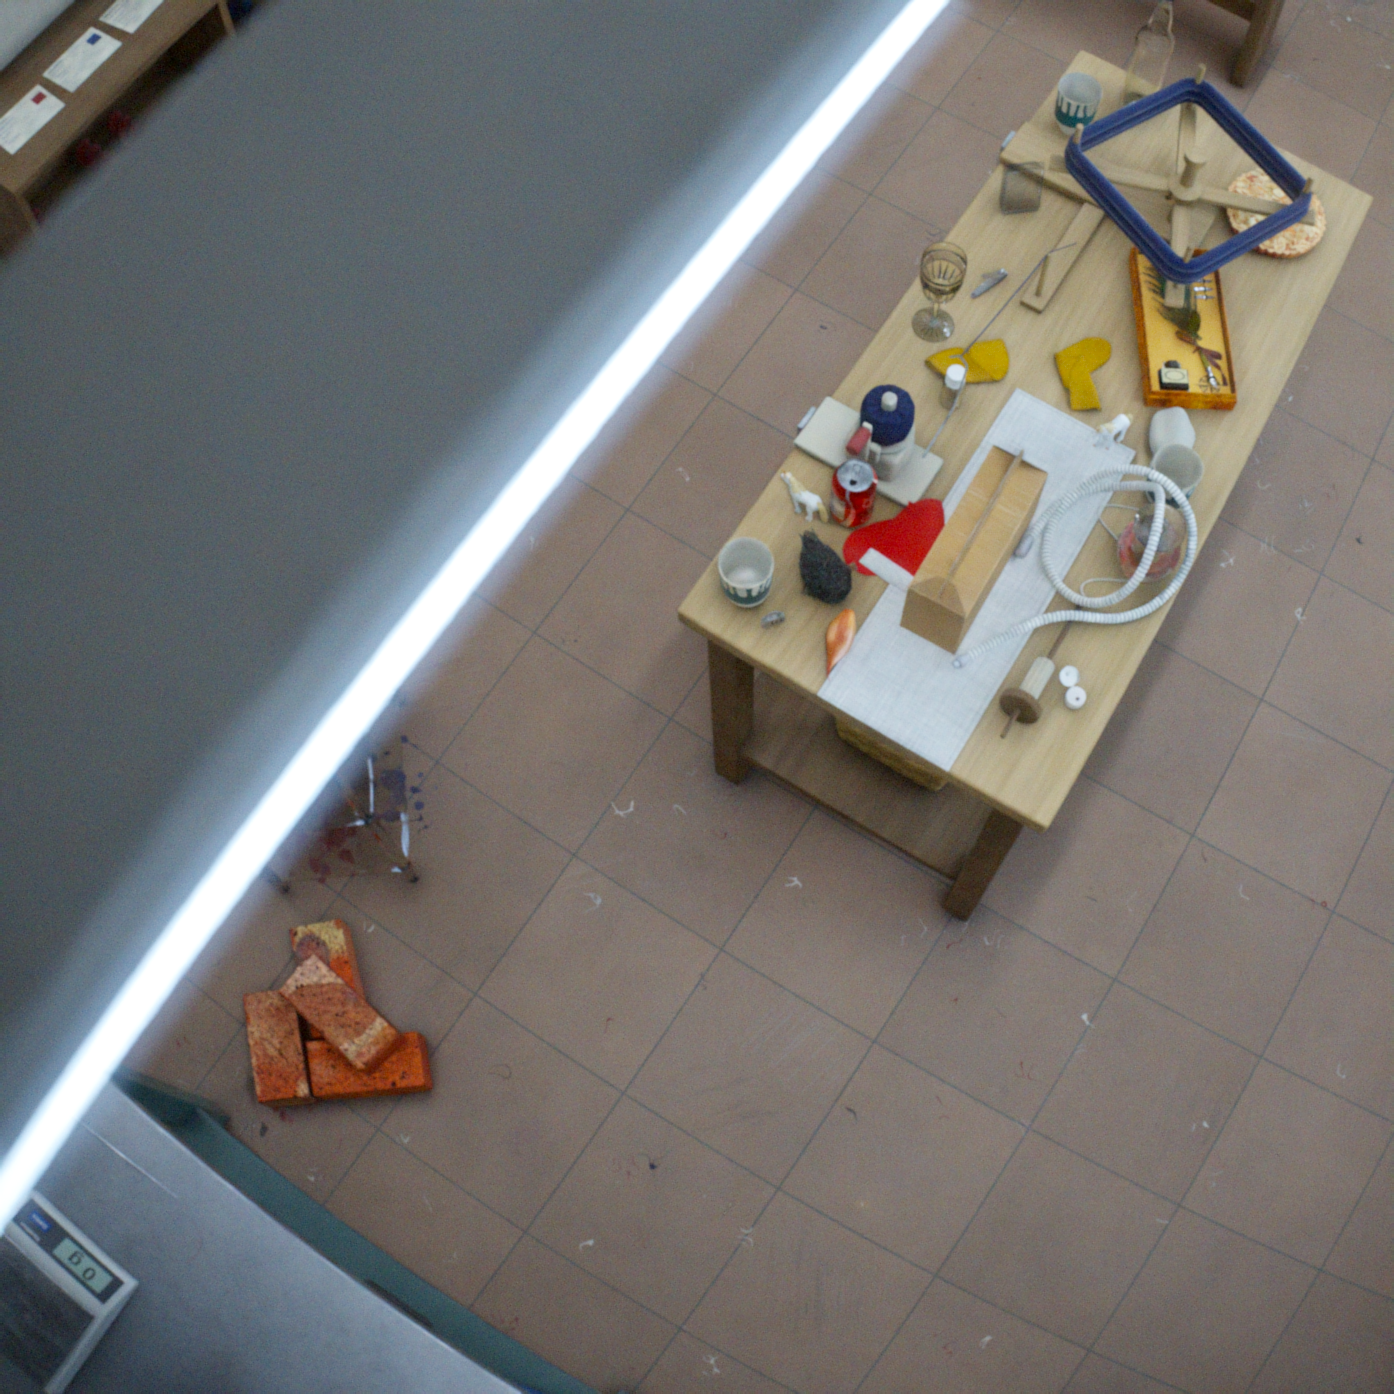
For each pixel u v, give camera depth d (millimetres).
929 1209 2503
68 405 185
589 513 3204
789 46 220
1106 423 2444
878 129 3769
